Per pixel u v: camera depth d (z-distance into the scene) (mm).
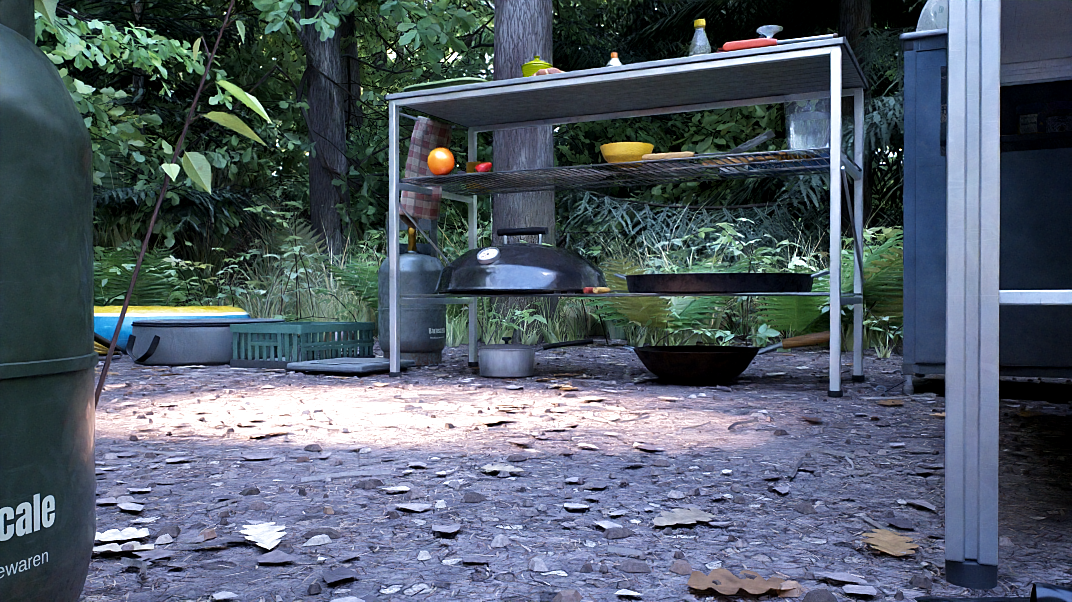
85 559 488
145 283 5306
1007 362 1932
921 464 1162
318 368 2620
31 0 489
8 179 423
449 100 2445
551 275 2366
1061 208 1879
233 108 6705
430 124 2728
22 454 430
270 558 756
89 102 5553
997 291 673
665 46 9842
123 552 779
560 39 10042
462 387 2185
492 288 2348
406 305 2907
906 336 2024
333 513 925
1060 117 1881
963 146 682
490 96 2477
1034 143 1904
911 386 2024
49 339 447
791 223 6388
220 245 6469
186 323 2951
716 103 2546
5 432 422
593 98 2505
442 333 2980
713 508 925
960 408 685
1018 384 2244
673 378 2274
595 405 1850
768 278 2109
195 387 2227
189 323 2952
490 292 2820
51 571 449
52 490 449
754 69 2191
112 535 824
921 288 2006
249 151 6205
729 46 2081
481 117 2764
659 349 2483
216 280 6521
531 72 2515
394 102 2506
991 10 672
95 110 5594
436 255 3003
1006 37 1587
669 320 4158
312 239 7148
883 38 6039
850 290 3544
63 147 459
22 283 430
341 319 4580
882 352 3292
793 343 2255
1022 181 1914
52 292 449
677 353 2199
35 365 435
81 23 5678
